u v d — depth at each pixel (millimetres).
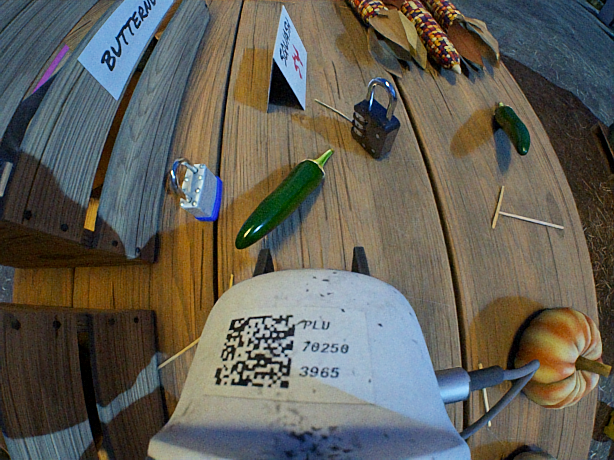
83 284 203
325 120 229
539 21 1680
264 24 293
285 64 191
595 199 1037
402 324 58
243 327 54
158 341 183
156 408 152
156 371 171
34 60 66
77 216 116
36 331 75
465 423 148
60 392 77
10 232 78
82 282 203
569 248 173
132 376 139
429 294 178
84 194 123
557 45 1527
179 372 174
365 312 56
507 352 157
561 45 1534
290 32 211
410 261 187
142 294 195
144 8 154
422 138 217
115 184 153
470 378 55
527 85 1327
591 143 1154
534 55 1446
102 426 99
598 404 667
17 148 164
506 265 177
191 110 250
